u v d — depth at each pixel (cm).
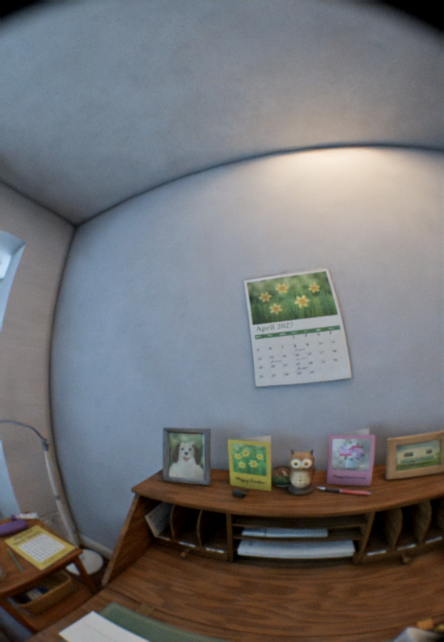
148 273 92.7
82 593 27.8
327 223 68.1
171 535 43.0
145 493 45.2
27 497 66.5
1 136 41.1
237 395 68.0
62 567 30.3
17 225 88.6
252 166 87.4
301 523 34.0
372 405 52.1
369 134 58.1
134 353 86.0
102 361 92.0
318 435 56.1
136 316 89.7
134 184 105.1
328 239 67.0
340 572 21.4
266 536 35.2
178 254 88.9
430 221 51.6
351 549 24.7
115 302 96.5
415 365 49.1
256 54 25.3
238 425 65.6
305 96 44.9
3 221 79.1
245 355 69.9
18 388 87.2
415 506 27.7
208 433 57.4
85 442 87.5
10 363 85.7
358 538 25.9
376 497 29.5
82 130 58.0
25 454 78.2
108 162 83.8
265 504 37.9
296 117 58.7
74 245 127.4
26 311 98.6
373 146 64.4
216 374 72.0
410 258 54.4
